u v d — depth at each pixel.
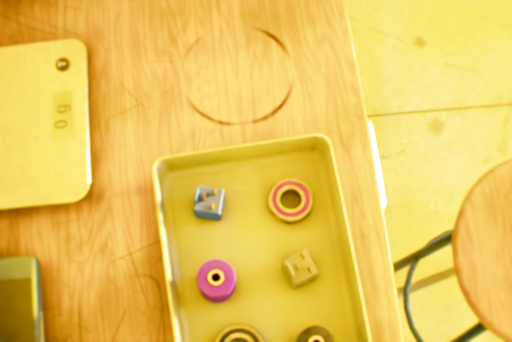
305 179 0.803
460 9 1.885
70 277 0.766
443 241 1.269
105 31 0.865
